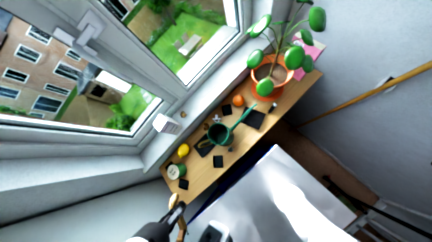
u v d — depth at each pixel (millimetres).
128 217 471
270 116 507
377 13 272
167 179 621
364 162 757
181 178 592
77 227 334
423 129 365
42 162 276
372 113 483
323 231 184
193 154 599
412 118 371
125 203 506
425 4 208
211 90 520
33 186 236
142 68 316
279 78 413
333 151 991
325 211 366
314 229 201
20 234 246
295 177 424
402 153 490
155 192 683
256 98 548
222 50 495
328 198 372
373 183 838
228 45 490
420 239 830
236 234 447
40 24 159
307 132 1130
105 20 201
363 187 945
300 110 948
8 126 209
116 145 459
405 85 329
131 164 512
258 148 1185
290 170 435
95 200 426
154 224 186
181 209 227
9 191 206
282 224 402
